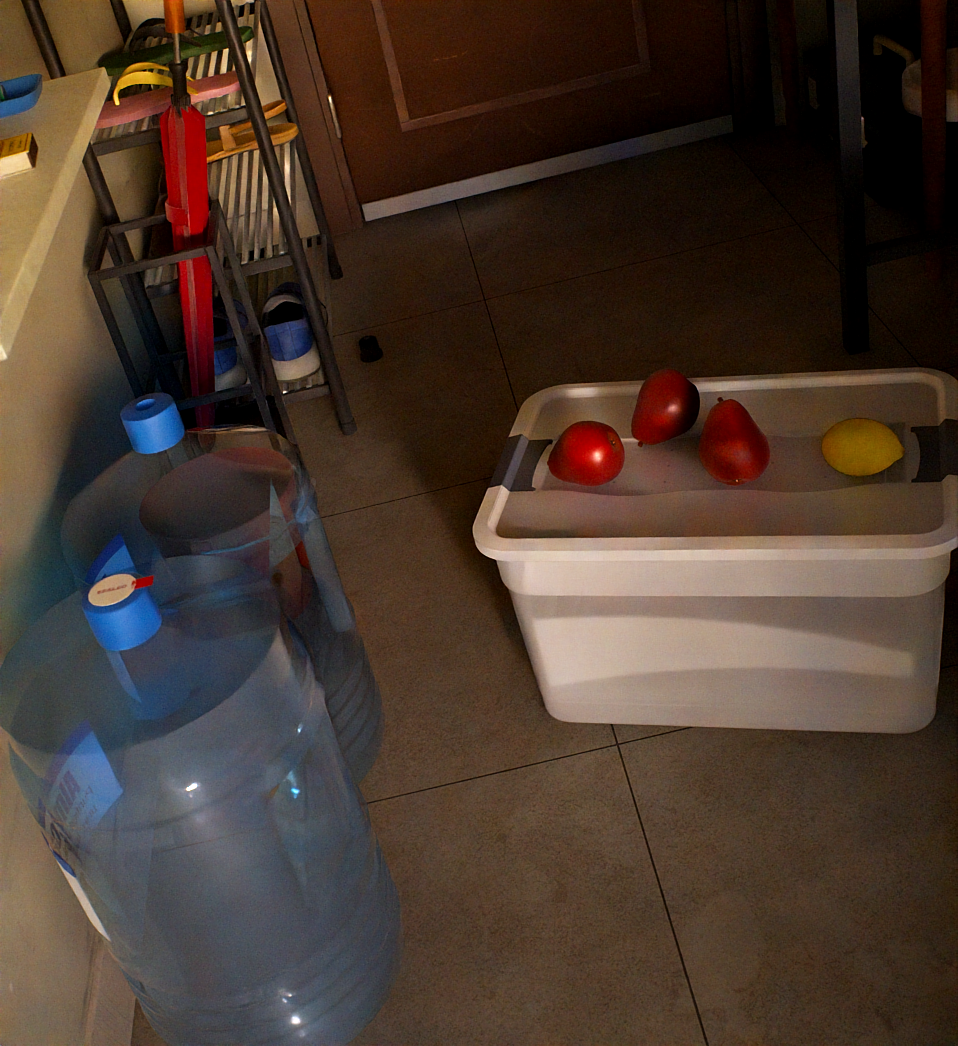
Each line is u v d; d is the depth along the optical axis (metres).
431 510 1.961
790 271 2.339
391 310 2.541
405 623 1.757
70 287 1.754
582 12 2.719
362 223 2.908
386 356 2.391
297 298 2.185
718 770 1.440
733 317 2.246
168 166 1.761
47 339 1.601
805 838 1.344
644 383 1.481
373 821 1.483
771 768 1.427
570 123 2.842
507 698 1.600
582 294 2.431
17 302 0.844
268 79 2.720
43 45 1.807
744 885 1.313
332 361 2.116
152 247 2.082
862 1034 1.162
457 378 2.270
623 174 2.853
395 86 2.753
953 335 2.058
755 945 1.255
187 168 1.753
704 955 1.258
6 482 1.351
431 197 2.891
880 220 2.428
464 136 2.831
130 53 2.191
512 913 1.343
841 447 1.343
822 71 2.588
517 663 1.648
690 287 2.367
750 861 1.335
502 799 1.470
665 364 2.166
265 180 2.833
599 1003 1.239
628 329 2.288
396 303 2.562
